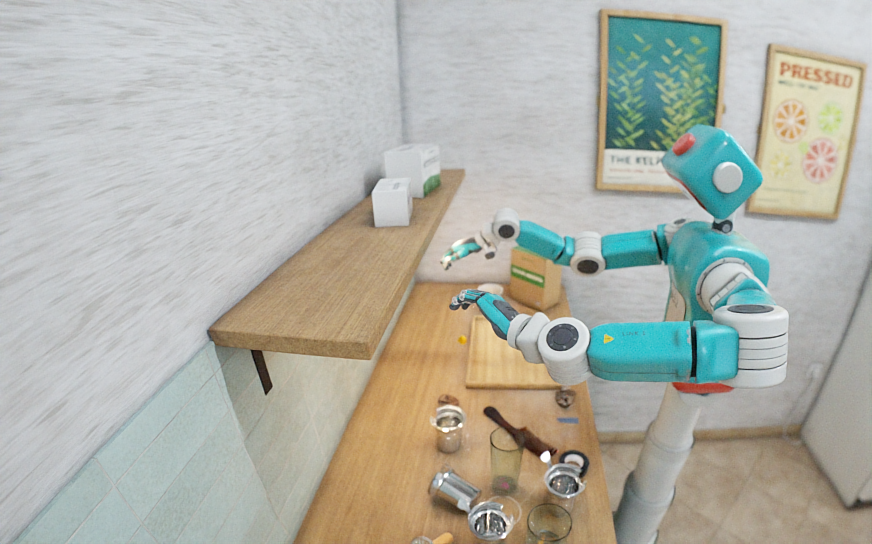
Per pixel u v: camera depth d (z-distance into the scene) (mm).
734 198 559
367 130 1101
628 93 1299
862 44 1042
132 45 339
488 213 1572
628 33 1213
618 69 1270
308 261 695
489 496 782
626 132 1357
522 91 1364
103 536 299
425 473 844
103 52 305
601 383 1829
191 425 452
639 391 1821
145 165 384
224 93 506
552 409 1008
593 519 709
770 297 457
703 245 628
